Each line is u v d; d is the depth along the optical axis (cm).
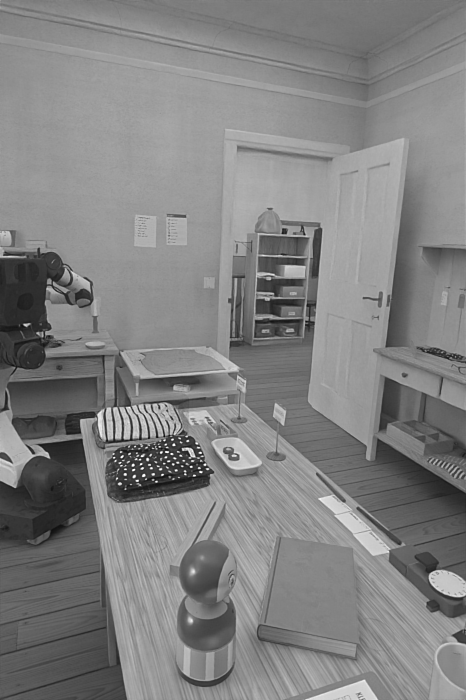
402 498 262.0
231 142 323.1
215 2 269.7
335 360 362.7
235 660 70.9
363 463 302.2
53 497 210.6
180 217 322.5
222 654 66.2
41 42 268.6
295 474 128.8
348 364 346.5
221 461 134.6
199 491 118.1
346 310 344.8
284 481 124.8
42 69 272.9
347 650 72.1
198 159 318.3
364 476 285.2
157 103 300.5
